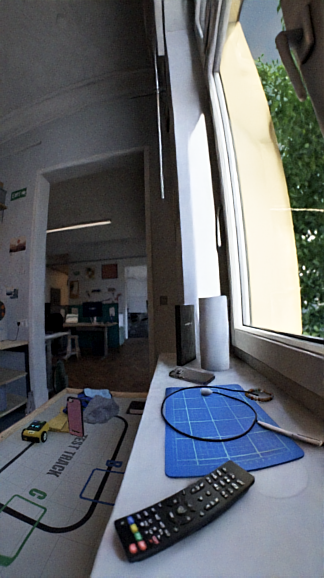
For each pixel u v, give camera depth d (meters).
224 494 0.164
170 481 0.212
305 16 0.206
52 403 1.070
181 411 0.384
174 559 0.113
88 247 8.021
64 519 0.376
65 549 0.293
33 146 2.256
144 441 0.298
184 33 1.035
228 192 0.806
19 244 2.151
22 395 2.009
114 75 1.981
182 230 0.932
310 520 0.121
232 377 0.556
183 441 0.287
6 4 1.178
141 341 6.823
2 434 0.663
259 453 0.234
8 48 1.406
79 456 0.653
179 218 0.992
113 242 7.832
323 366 0.266
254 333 0.580
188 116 0.975
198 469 0.225
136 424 0.889
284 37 0.213
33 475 0.515
